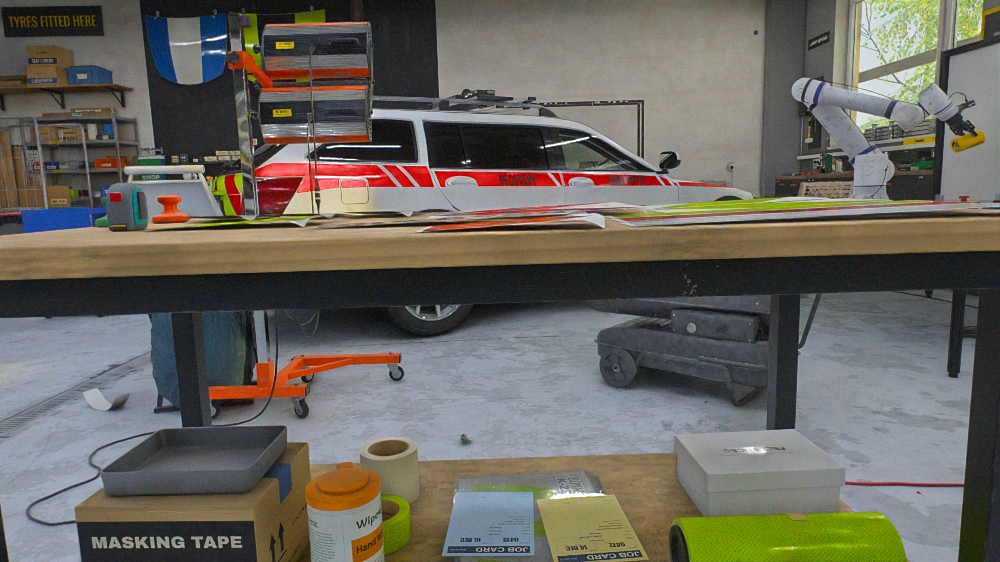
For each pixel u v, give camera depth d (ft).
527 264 2.209
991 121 13.403
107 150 27.676
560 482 4.057
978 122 13.750
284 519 3.187
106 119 26.211
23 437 7.871
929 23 35.638
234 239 2.246
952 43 19.162
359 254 2.187
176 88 27.346
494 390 9.180
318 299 2.360
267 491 3.000
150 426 8.126
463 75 27.437
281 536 3.144
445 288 2.360
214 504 2.867
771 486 3.589
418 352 11.465
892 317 13.222
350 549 2.837
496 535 3.442
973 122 13.888
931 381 9.024
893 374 9.394
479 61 27.363
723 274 2.368
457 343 12.054
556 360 10.675
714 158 28.094
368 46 8.666
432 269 2.350
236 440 3.472
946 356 10.252
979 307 2.517
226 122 27.578
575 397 8.775
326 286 2.353
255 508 2.859
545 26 27.196
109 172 27.297
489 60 27.363
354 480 2.919
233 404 8.820
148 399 9.221
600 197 14.459
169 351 8.261
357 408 8.581
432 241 2.184
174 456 3.377
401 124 12.676
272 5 26.918
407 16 27.059
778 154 27.654
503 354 11.159
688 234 2.193
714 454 3.817
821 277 2.374
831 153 24.823
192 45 26.724
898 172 17.846
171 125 27.564
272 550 3.032
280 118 8.378
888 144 21.528
